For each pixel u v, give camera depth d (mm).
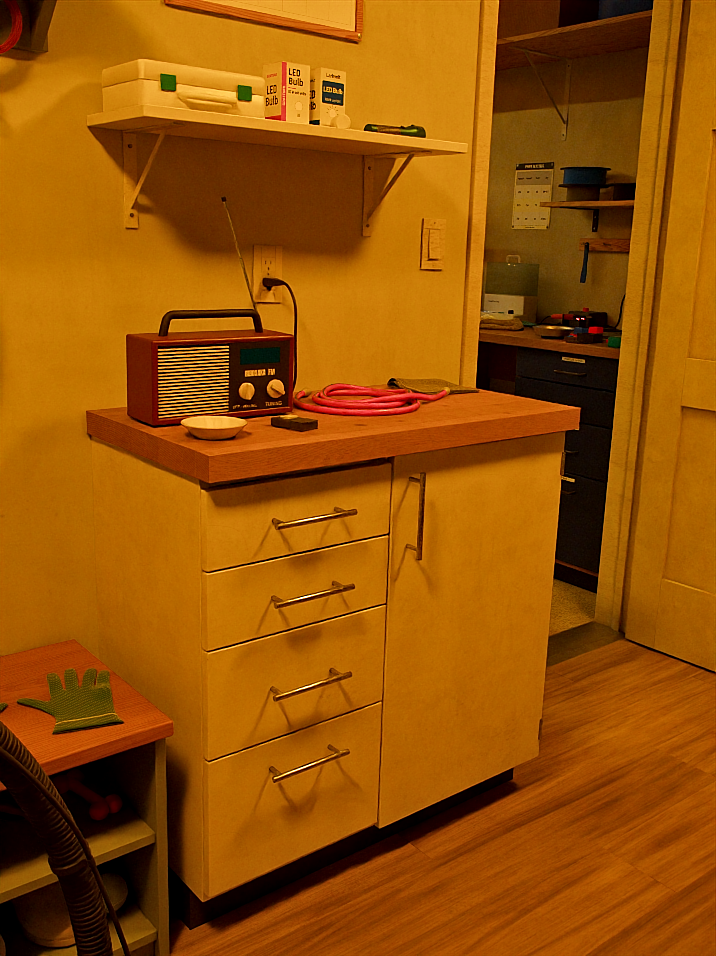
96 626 1883
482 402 2006
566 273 4103
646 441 2918
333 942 1711
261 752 1657
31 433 1722
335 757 1718
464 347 2346
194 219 1837
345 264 2083
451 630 1902
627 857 1976
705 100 2635
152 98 1554
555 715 2568
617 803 2168
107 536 1793
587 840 2029
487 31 2182
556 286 4154
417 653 1854
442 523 1823
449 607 1885
